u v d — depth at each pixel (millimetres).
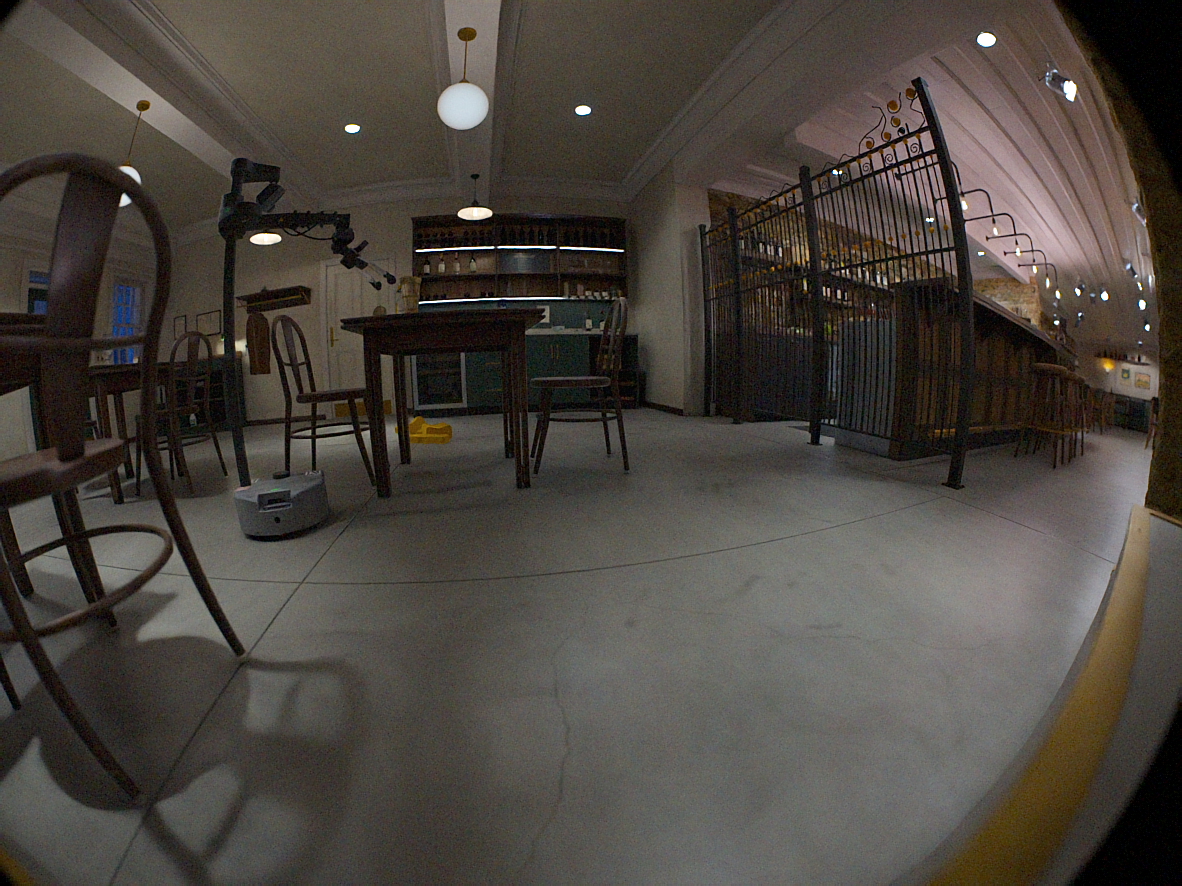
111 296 3014
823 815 271
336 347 4557
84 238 242
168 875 134
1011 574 578
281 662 592
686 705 520
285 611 759
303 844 262
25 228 1320
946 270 4159
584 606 828
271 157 2733
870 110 1653
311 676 571
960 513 1019
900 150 1959
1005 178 1469
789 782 338
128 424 3590
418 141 3236
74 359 280
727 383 3476
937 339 1696
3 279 1242
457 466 2116
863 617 639
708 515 1308
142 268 3528
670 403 4216
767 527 1164
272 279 4222
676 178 3378
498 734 488
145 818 192
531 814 353
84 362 300
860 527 1069
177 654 534
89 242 253
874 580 761
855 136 2061
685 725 480
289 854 241
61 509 479
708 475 1794
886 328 1834
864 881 159
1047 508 840
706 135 2685
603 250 4583
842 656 547
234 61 1386
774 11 1240
